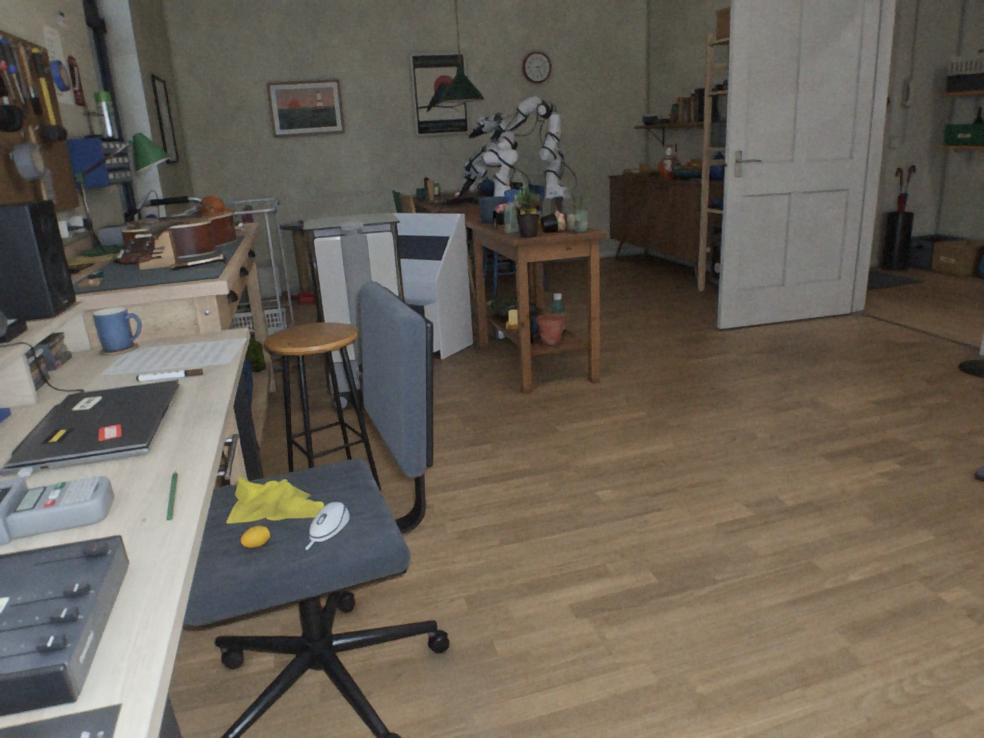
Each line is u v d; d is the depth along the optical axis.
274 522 1.353
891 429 2.629
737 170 3.771
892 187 5.445
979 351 3.447
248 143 5.499
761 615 1.666
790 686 1.440
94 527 0.835
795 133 3.789
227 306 2.027
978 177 5.250
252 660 1.614
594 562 1.928
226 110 5.377
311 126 5.587
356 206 5.898
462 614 1.744
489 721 1.407
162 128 4.476
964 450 2.418
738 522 2.076
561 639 1.634
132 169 4.188
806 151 3.838
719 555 1.920
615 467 2.475
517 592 1.818
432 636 1.595
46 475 0.985
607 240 6.663
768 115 3.730
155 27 4.698
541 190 5.143
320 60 5.459
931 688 1.396
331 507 1.328
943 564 1.798
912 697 1.378
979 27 5.019
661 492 2.282
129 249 1.789
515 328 3.619
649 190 5.700
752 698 1.417
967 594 1.672
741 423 2.775
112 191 3.142
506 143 4.650
